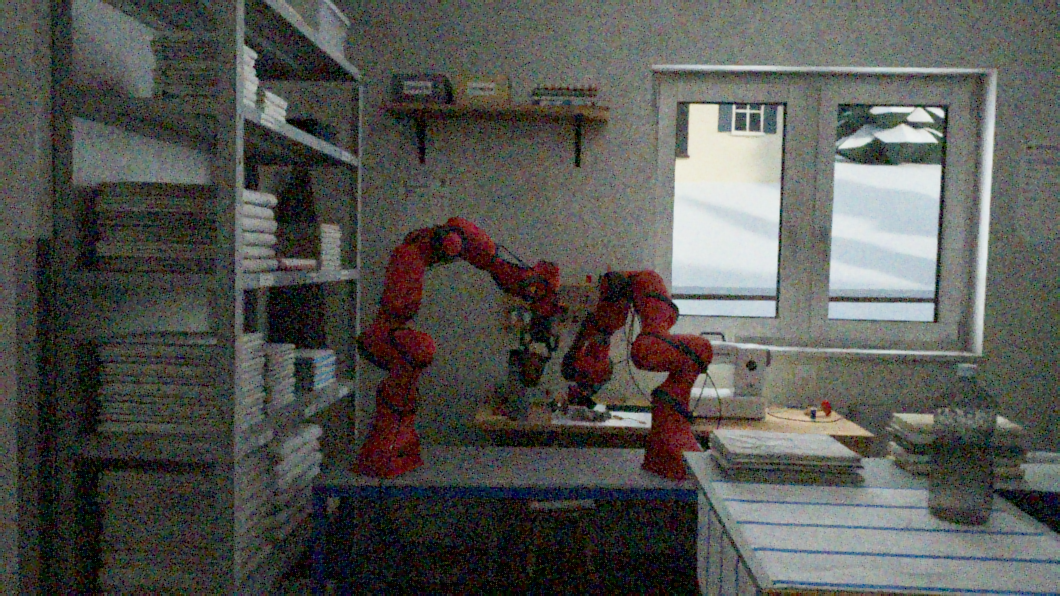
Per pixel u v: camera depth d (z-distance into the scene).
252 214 1.904
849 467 1.543
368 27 3.276
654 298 2.328
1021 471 1.603
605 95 3.243
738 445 1.609
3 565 1.680
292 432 2.337
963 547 1.204
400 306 2.196
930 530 1.278
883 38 3.178
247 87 1.847
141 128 2.005
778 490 1.482
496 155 3.277
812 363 3.258
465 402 3.336
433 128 3.284
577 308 3.293
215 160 2.451
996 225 3.194
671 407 2.229
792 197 3.336
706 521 1.443
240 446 1.727
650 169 3.379
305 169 2.951
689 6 3.209
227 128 1.659
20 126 1.630
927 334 3.338
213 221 1.742
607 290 2.458
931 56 3.173
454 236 2.245
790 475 1.545
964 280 3.339
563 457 2.347
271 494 2.056
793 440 1.668
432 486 2.073
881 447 3.167
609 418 2.826
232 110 1.657
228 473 1.697
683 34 3.216
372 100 3.291
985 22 3.156
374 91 3.288
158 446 1.706
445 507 3.363
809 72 3.292
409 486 2.074
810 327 3.360
